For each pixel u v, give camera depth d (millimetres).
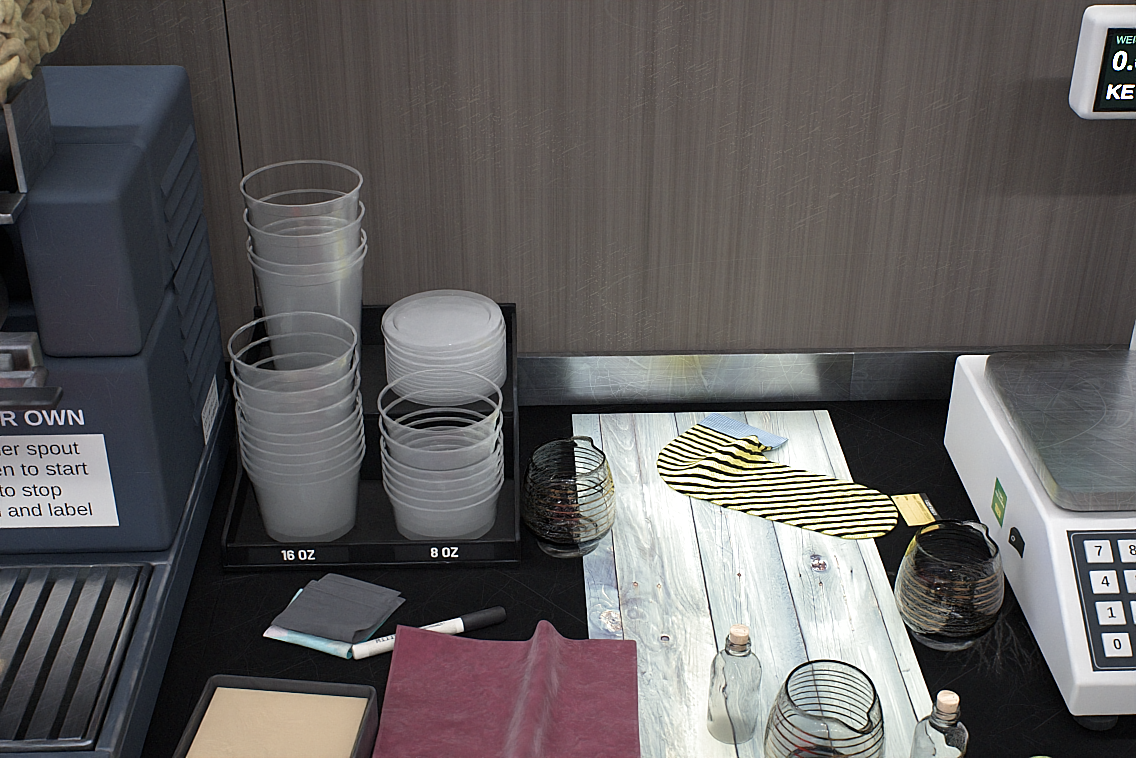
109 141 1200
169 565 1261
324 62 1456
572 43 1455
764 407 1641
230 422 1532
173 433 1277
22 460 1216
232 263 1559
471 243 1557
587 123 1496
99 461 1219
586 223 1550
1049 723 1217
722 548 1417
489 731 1203
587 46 1457
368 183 1520
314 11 1431
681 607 1341
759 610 1338
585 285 1585
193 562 1348
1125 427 1324
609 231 1555
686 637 1305
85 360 1179
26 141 1102
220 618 1328
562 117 1492
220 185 1515
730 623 1322
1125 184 1549
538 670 1232
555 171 1520
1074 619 1206
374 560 1383
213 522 1453
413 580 1376
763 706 1231
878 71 1480
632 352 1622
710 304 1602
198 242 1376
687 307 1602
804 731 1090
